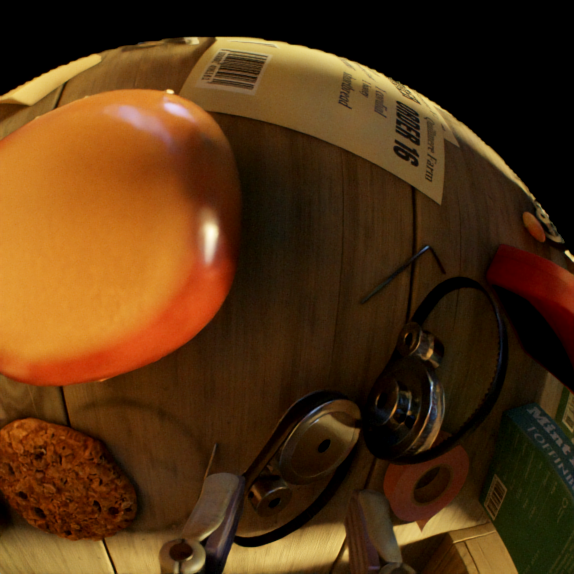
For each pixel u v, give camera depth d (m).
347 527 0.103
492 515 0.153
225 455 0.153
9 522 0.185
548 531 0.087
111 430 0.146
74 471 0.146
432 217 0.085
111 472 0.150
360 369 0.128
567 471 0.078
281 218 0.095
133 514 0.168
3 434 0.139
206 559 0.084
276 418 0.142
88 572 0.211
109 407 0.139
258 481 0.123
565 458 0.084
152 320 0.071
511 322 0.100
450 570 0.177
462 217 0.080
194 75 0.052
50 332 0.069
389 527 0.086
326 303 0.113
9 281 0.060
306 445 0.122
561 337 0.054
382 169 0.077
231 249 0.067
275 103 0.062
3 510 0.179
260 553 0.193
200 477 0.160
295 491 0.165
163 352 0.082
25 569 0.217
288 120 0.068
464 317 0.108
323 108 0.061
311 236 0.099
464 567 0.161
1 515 0.174
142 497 0.168
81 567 0.208
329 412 0.116
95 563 0.204
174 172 0.050
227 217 0.061
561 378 0.076
